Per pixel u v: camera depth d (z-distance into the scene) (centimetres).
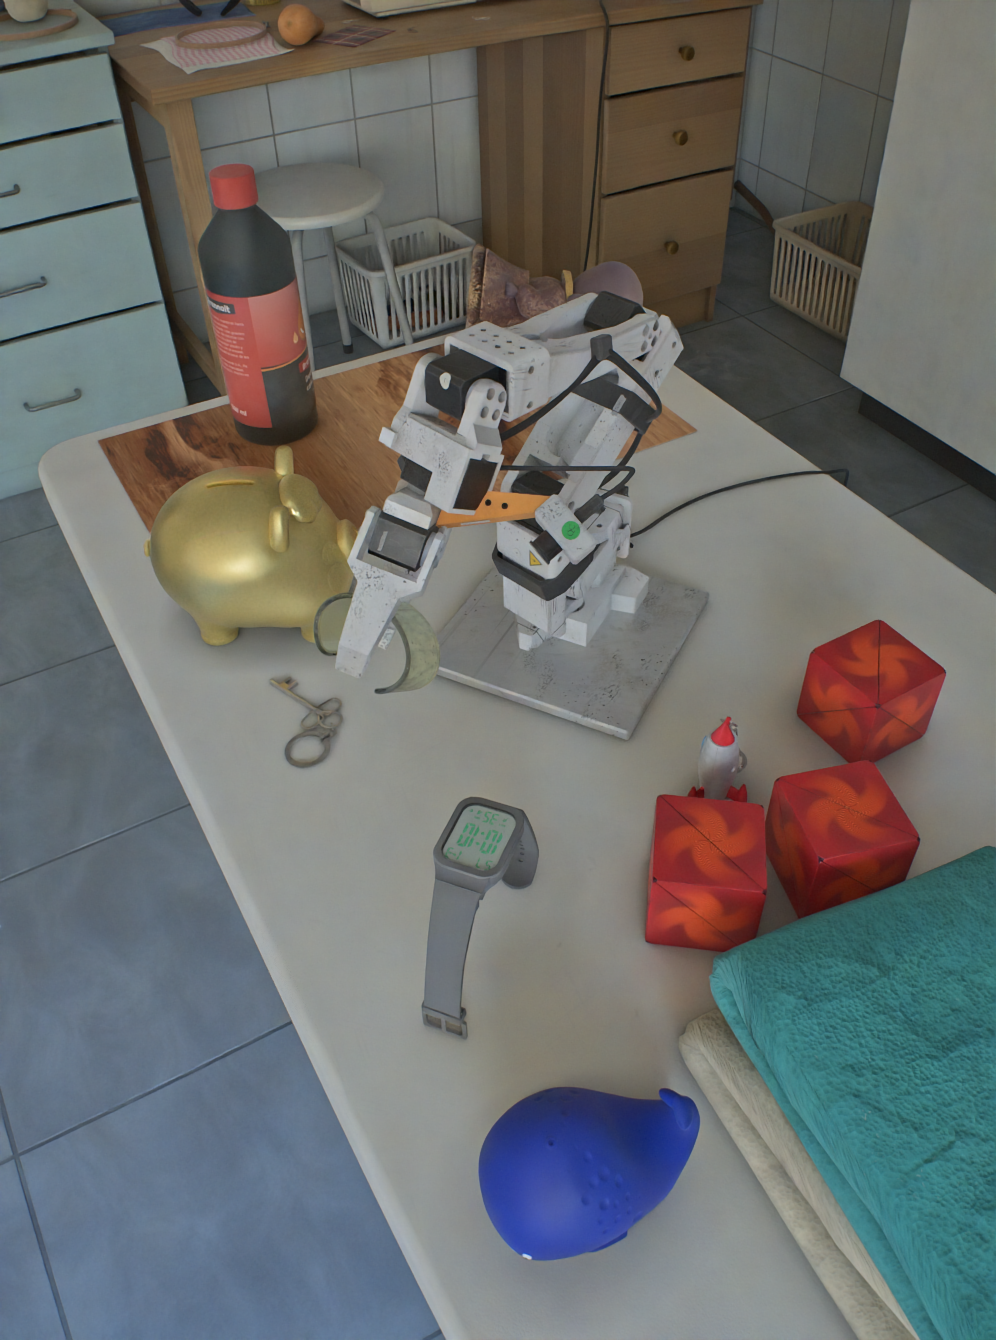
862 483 223.9
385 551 59.2
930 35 183.5
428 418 60.4
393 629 65.0
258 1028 139.0
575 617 77.6
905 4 250.1
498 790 70.2
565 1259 50.0
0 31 182.6
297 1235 120.9
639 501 92.9
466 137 273.4
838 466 228.4
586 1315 48.3
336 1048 57.7
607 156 229.9
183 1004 141.6
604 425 67.7
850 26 266.6
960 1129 47.1
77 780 169.2
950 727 73.6
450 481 58.1
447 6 212.6
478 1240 50.7
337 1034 58.3
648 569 86.3
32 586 203.4
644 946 61.8
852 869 60.0
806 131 293.2
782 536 89.1
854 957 53.5
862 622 81.4
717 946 61.1
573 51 225.2
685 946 61.6
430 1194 52.3
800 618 81.8
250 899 64.6
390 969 61.0
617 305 65.9
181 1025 139.4
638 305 65.4
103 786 168.3
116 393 219.8
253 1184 125.0
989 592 83.7
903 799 69.2
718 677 77.4
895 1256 45.3
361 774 71.3
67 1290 116.4
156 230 241.2
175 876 156.0
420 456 59.3
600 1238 47.1
